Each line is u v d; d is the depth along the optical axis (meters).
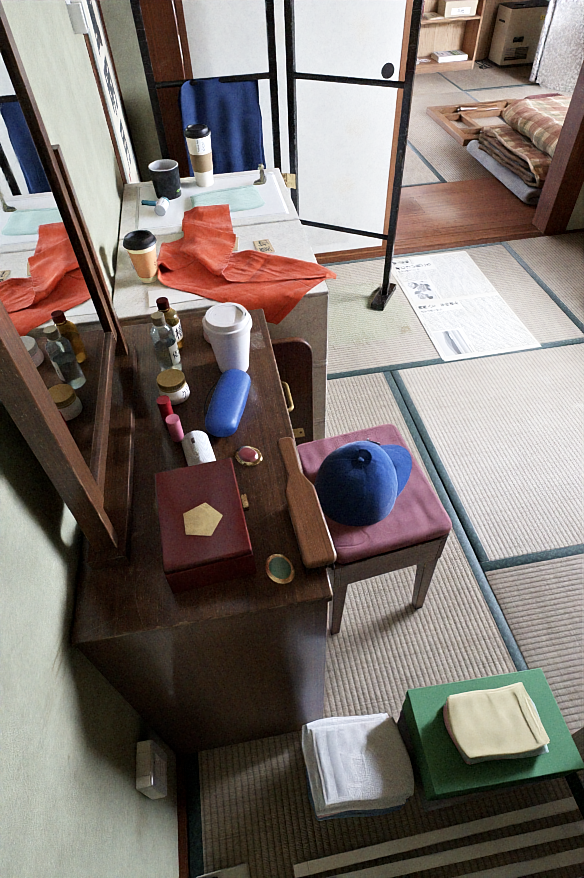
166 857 1.007
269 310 1.276
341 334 2.284
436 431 1.884
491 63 5.068
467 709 1.034
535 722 1.015
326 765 1.068
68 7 1.296
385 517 1.153
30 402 0.532
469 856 1.068
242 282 1.307
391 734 1.101
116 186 1.622
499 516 1.636
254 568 0.731
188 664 0.819
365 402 1.995
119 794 0.797
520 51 5.045
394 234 2.202
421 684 1.312
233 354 0.981
